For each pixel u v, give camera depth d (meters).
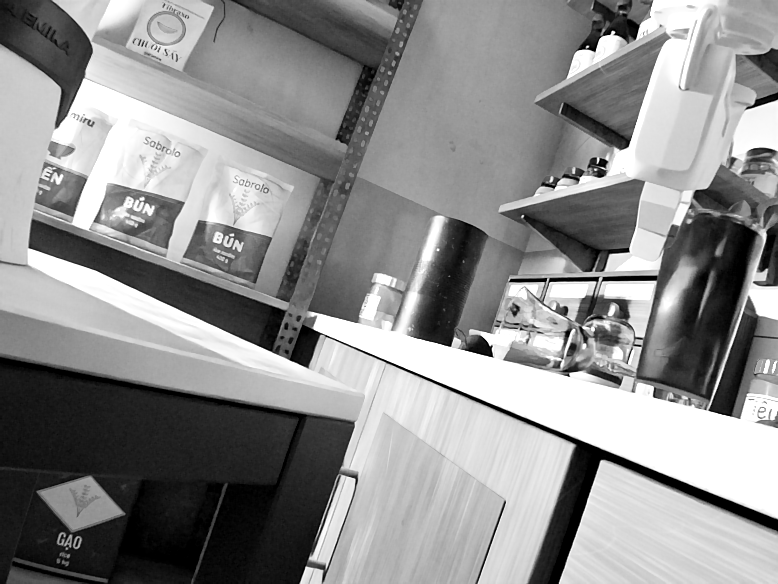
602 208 0.999
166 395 0.202
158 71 1.025
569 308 0.963
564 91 1.177
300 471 0.260
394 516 0.520
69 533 1.063
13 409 0.161
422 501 0.481
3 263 0.271
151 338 0.203
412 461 0.528
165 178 1.111
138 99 1.252
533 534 0.337
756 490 0.204
